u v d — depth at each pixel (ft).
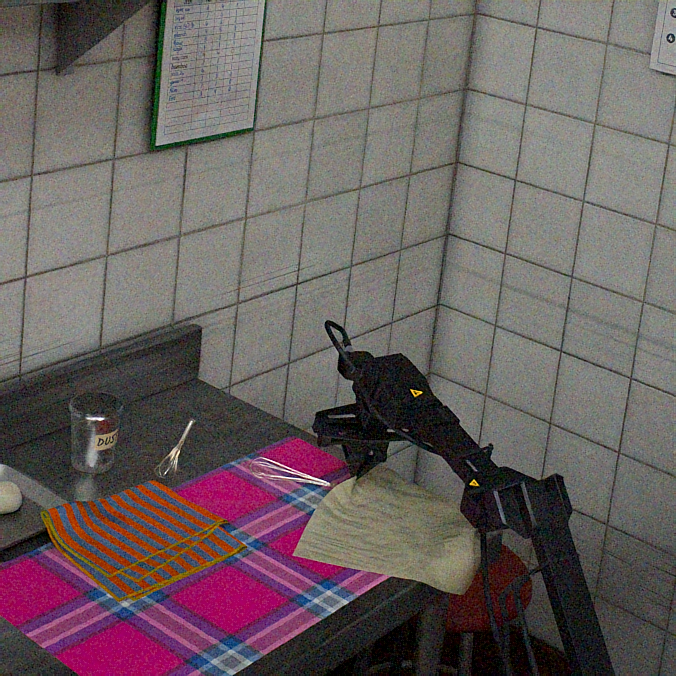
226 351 7.979
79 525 6.085
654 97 8.464
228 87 7.412
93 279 7.048
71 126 6.710
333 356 8.800
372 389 6.196
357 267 8.785
